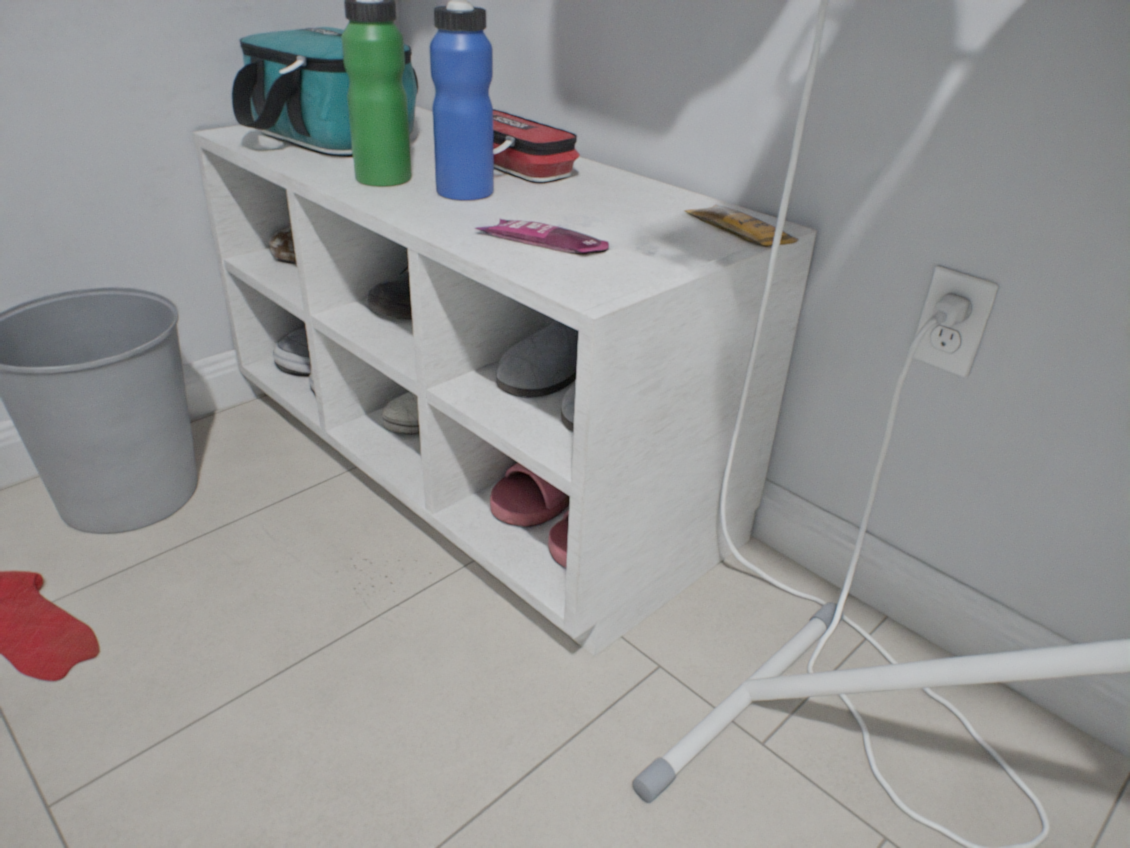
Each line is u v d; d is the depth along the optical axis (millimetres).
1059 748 958
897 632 1102
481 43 959
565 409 963
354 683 999
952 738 964
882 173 932
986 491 976
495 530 1126
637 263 887
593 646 1041
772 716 981
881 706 999
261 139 1255
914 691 1020
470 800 877
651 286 836
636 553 1013
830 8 909
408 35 1451
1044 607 975
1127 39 732
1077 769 935
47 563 1153
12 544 1183
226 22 1259
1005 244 865
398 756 918
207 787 878
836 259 1010
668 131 1123
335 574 1156
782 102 989
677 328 872
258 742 926
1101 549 904
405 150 1073
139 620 1071
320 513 1266
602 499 907
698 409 974
